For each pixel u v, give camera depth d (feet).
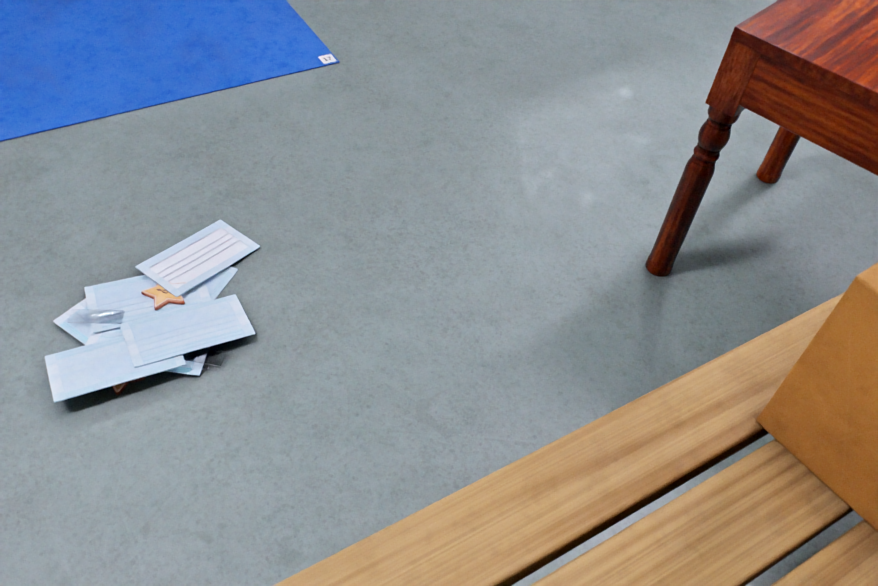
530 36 6.129
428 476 3.481
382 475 3.463
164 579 3.072
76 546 3.126
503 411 3.750
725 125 3.710
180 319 3.863
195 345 3.739
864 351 1.700
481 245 4.501
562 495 1.863
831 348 1.770
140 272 4.123
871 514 1.863
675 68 6.011
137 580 3.060
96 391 3.613
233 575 3.107
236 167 4.757
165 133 4.911
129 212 4.413
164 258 4.132
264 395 3.684
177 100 5.151
